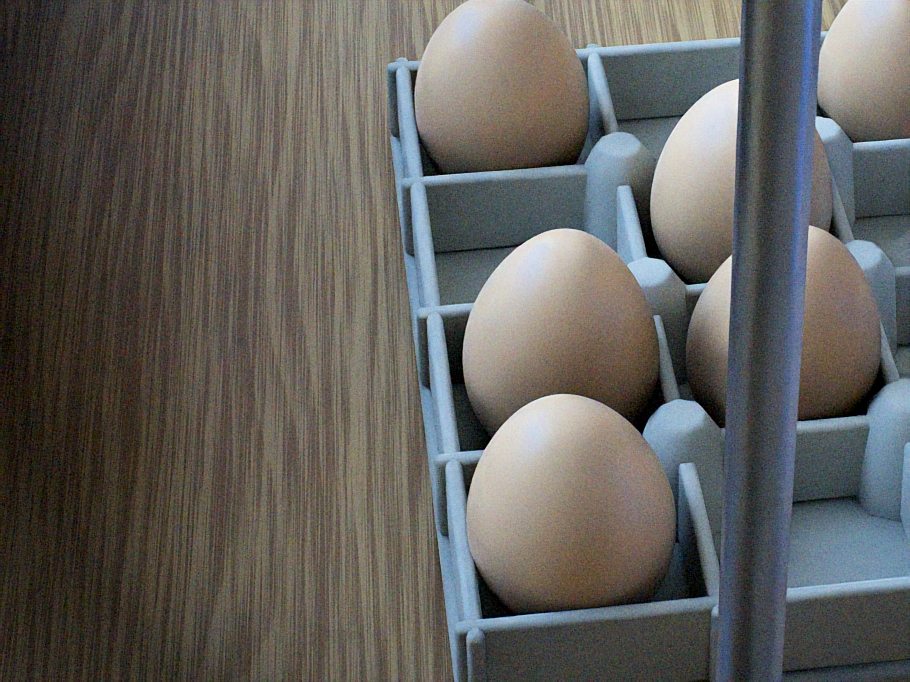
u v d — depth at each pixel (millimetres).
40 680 539
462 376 601
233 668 542
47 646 546
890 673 539
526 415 518
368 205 662
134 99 695
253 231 653
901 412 559
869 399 593
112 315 628
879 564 562
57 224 654
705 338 566
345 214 659
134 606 555
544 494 510
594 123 665
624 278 559
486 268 636
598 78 660
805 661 535
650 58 672
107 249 647
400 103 652
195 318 627
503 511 515
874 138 647
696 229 601
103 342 620
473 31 621
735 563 219
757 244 198
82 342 620
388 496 582
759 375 205
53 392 606
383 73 706
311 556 567
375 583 562
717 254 602
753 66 188
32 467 587
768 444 210
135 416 601
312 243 650
